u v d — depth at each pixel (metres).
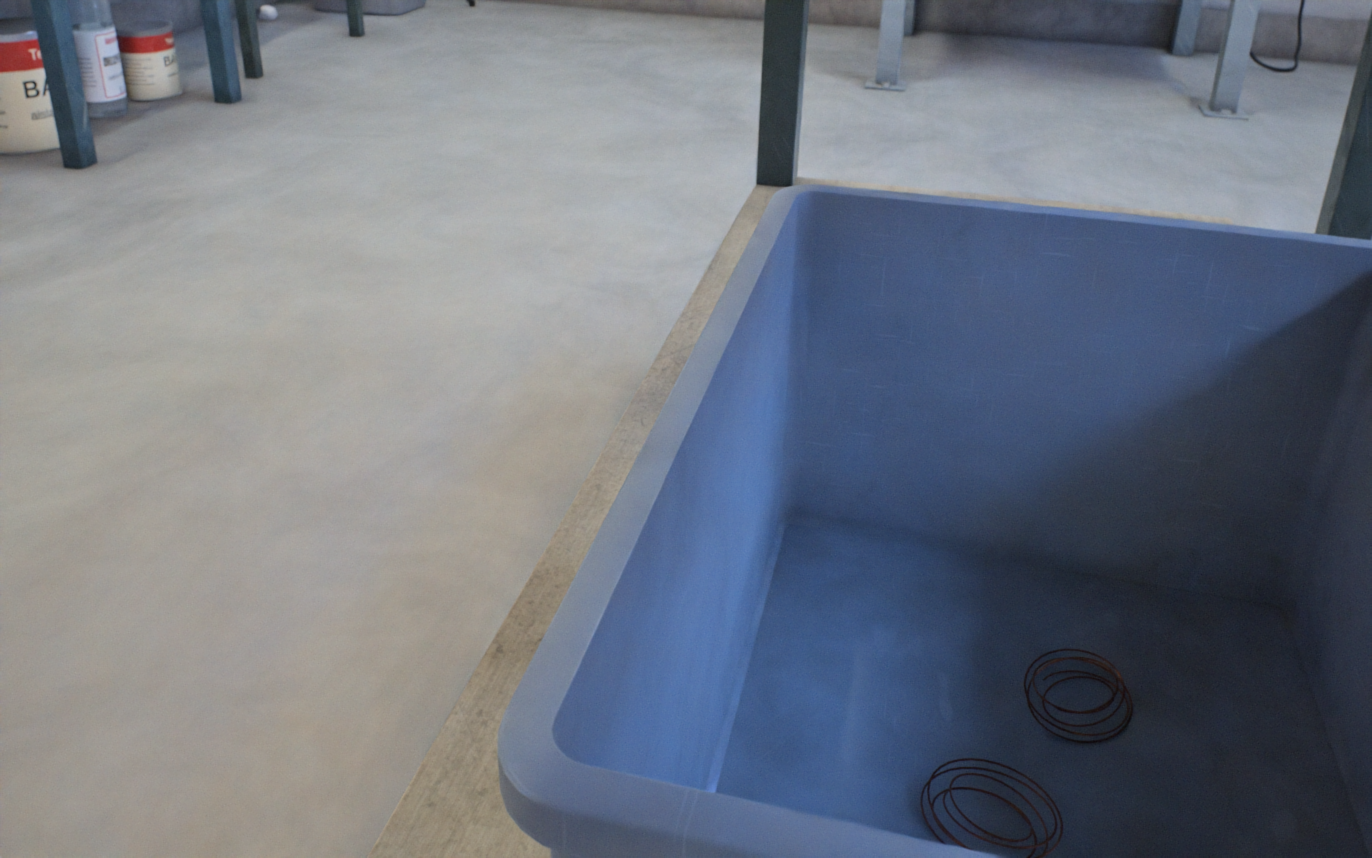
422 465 1.116
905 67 2.720
